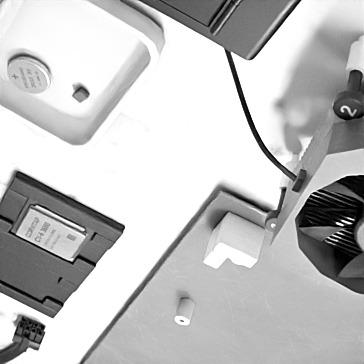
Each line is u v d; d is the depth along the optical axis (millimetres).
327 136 327
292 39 354
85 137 418
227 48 257
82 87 402
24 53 395
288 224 349
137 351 562
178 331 531
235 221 433
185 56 376
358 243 348
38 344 581
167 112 404
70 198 469
